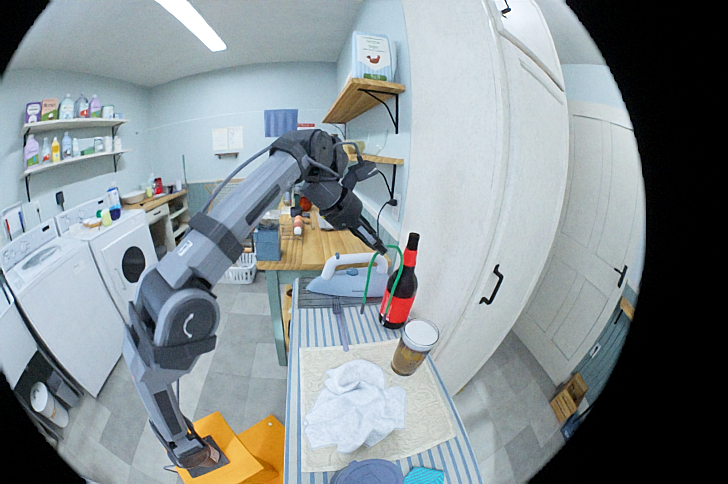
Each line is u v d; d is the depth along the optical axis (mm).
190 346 141
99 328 794
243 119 2188
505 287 381
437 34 350
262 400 916
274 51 1668
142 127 1977
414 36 464
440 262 510
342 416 268
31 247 492
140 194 1790
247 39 1351
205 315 156
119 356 898
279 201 2556
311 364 412
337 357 430
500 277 320
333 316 567
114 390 643
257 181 228
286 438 240
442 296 483
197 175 2402
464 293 392
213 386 956
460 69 324
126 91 1493
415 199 661
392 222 862
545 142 240
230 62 1811
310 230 1198
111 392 615
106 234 1025
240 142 2284
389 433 231
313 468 177
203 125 2183
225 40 1297
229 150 2313
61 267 574
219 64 1809
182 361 135
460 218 427
